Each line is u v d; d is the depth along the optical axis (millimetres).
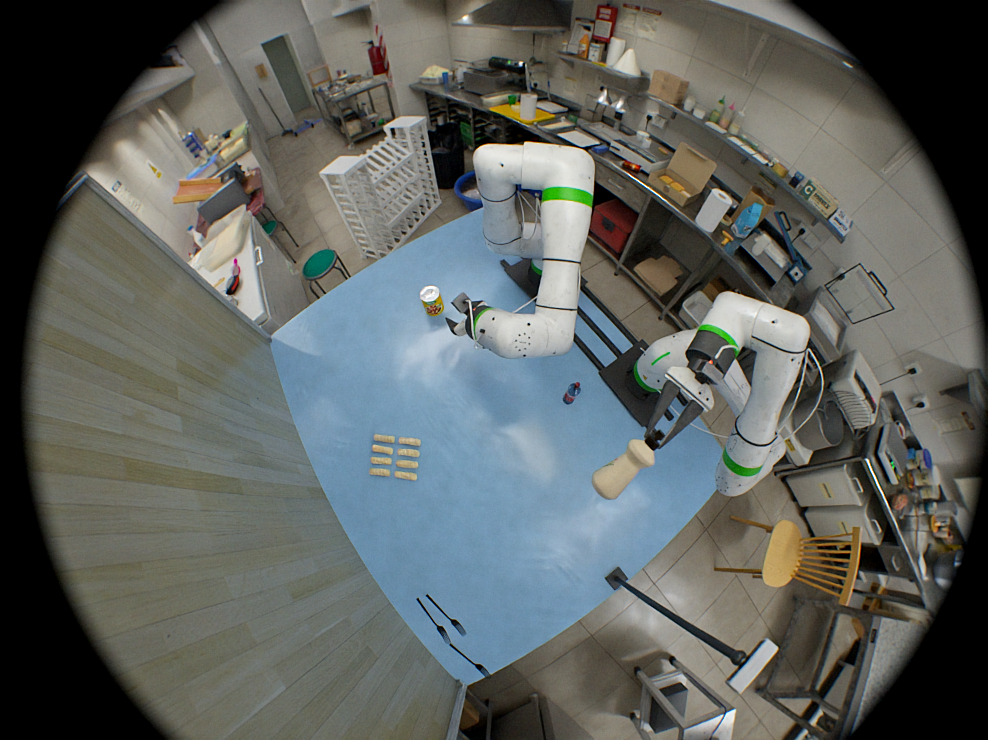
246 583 369
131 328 330
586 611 806
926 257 525
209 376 591
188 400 468
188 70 1173
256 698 211
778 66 600
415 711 461
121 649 108
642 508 916
